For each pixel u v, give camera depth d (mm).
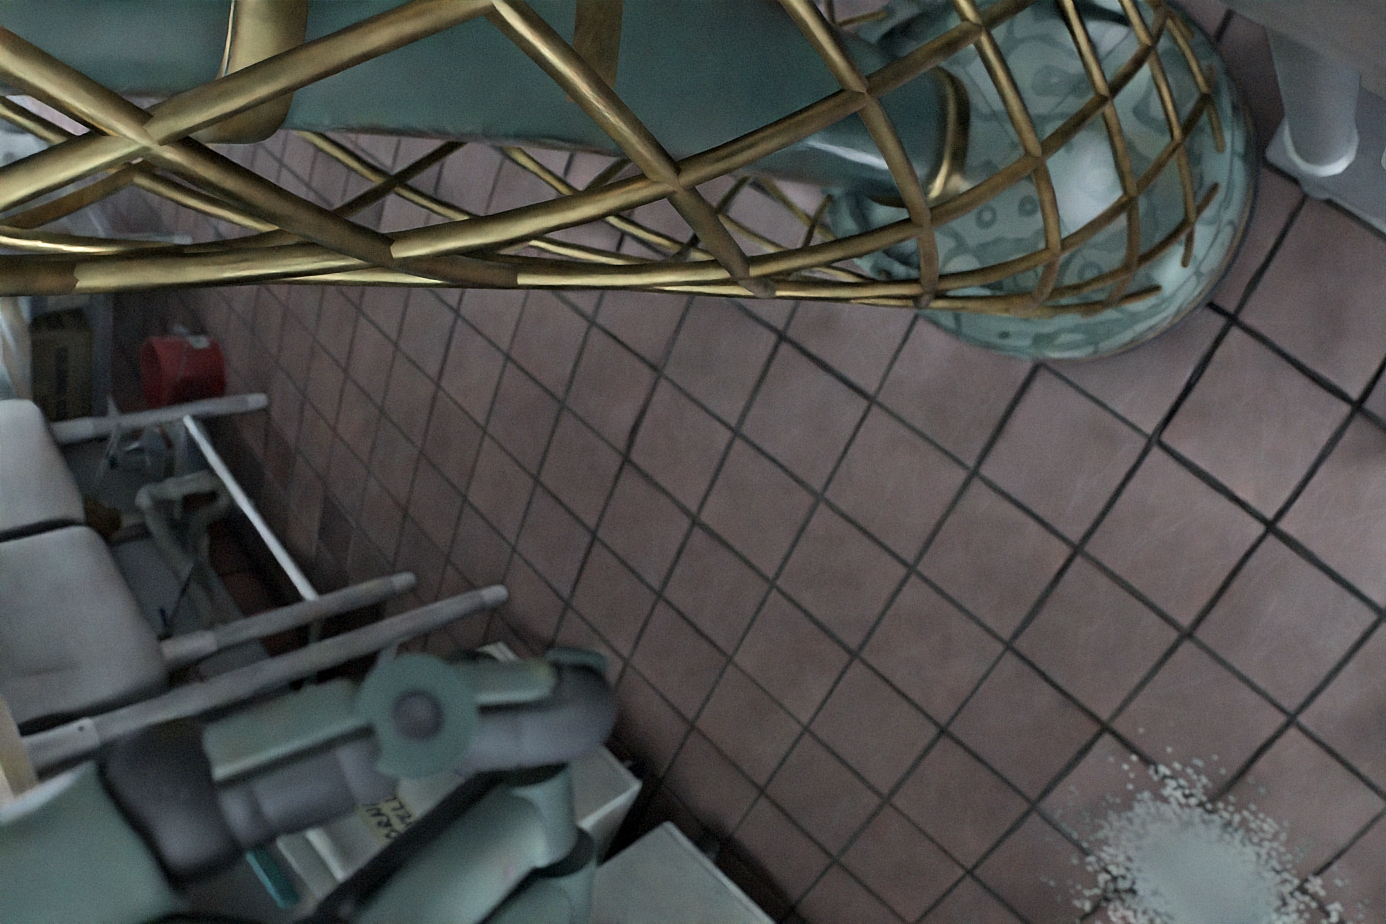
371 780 92
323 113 326
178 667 1405
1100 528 935
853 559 1145
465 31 350
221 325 2202
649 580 1379
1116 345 764
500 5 187
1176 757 921
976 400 998
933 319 838
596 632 1485
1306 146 459
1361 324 724
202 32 268
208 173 166
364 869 92
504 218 238
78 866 73
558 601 1526
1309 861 835
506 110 389
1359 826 795
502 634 1649
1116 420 901
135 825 79
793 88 545
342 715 92
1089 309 648
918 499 1070
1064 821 1023
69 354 2194
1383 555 748
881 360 1063
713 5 468
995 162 750
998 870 1094
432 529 1724
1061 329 752
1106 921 1007
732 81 497
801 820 1288
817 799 1261
